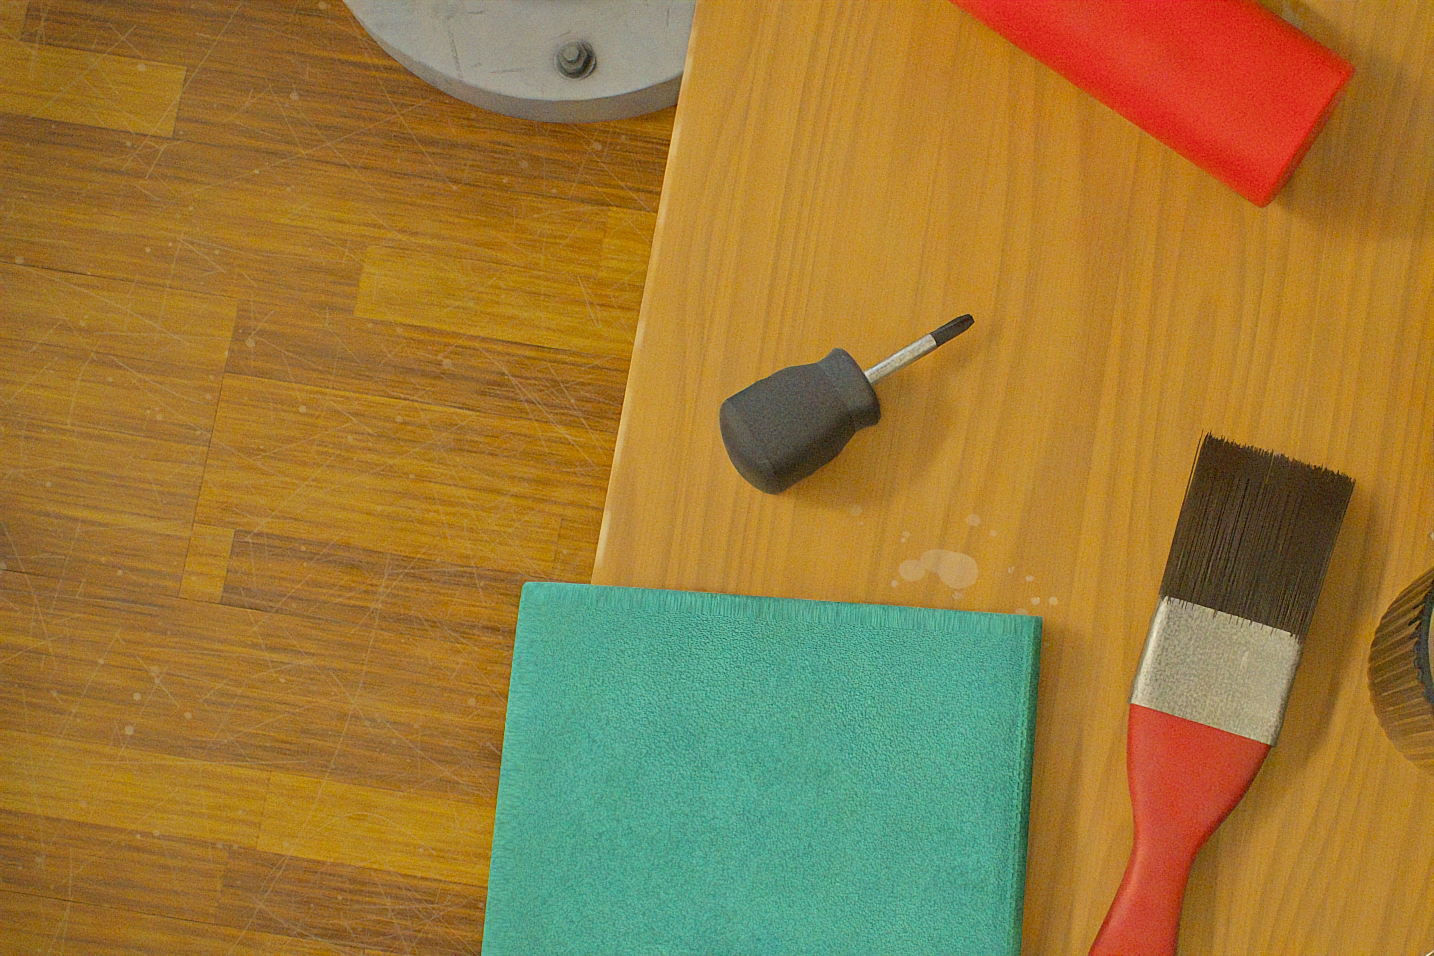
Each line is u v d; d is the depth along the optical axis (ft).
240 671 4.400
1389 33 2.458
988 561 2.378
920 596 2.373
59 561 4.429
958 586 2.375
